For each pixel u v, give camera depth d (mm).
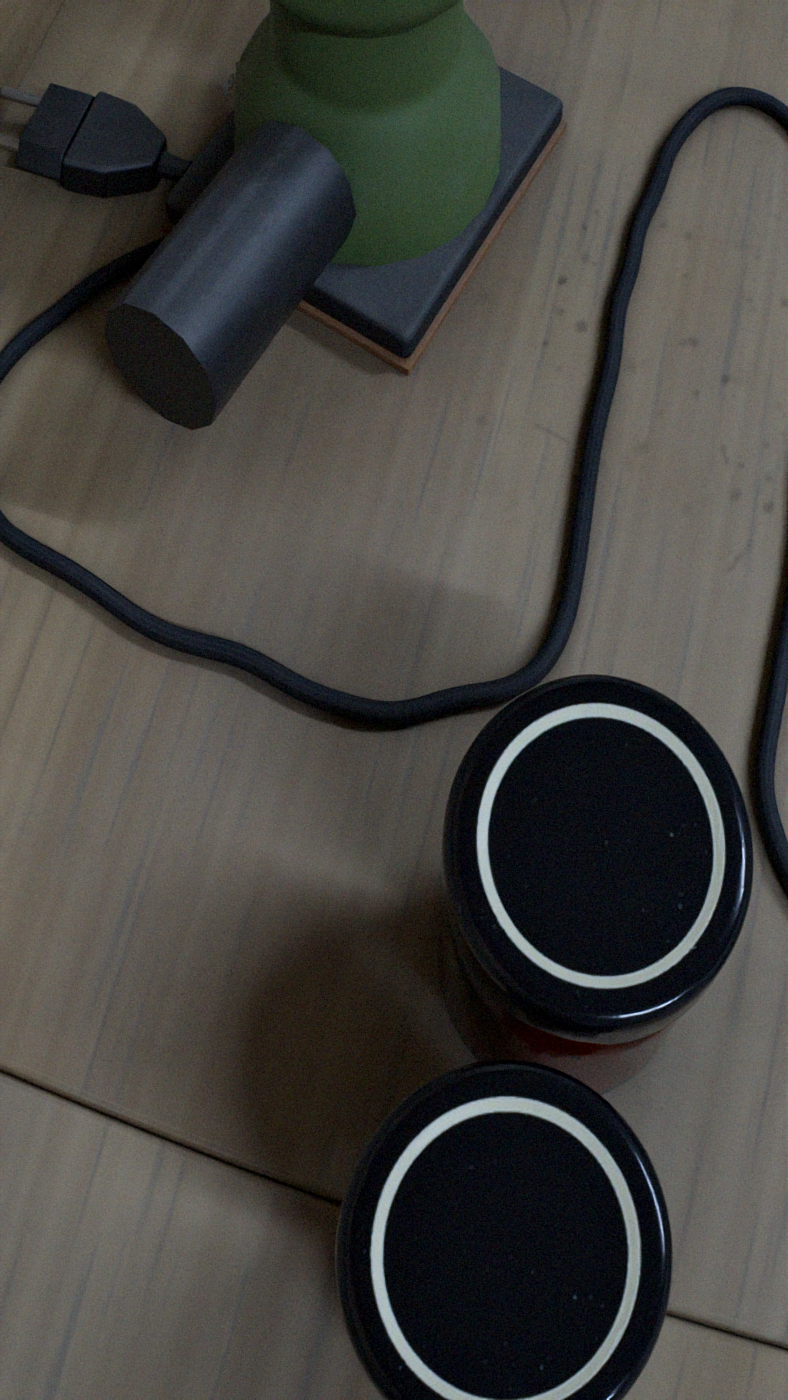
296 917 408
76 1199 380
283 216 426
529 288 483
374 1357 289
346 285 466
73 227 492
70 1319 369
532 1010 317
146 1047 395
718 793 332
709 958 319
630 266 480
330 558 447
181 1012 398
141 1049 395
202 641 431
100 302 481
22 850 414
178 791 421
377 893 411
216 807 419
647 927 322
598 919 323
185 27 527
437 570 446
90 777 422
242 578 445
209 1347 367
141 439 462
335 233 443
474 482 457
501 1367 289
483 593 443
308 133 440
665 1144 386
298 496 455
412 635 438
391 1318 292
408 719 424
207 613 441
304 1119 389
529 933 321
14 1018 397
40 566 442
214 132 507
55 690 432
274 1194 381
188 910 409
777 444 463
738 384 471
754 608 442
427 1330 292
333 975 402
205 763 424
